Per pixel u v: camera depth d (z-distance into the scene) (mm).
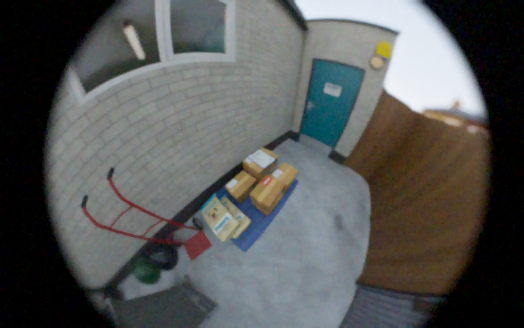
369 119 945
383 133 848
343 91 1009
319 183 1493
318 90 1295
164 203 543
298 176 1589
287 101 1510
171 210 631
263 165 1114
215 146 881
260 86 884
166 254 374
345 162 1744
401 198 434
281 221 1059
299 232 949
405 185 427
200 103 526
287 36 525
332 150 1837
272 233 946
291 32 490
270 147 1906
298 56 926
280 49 649
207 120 664
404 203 361
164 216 554
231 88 654
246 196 1089
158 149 397
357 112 1047
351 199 1233
